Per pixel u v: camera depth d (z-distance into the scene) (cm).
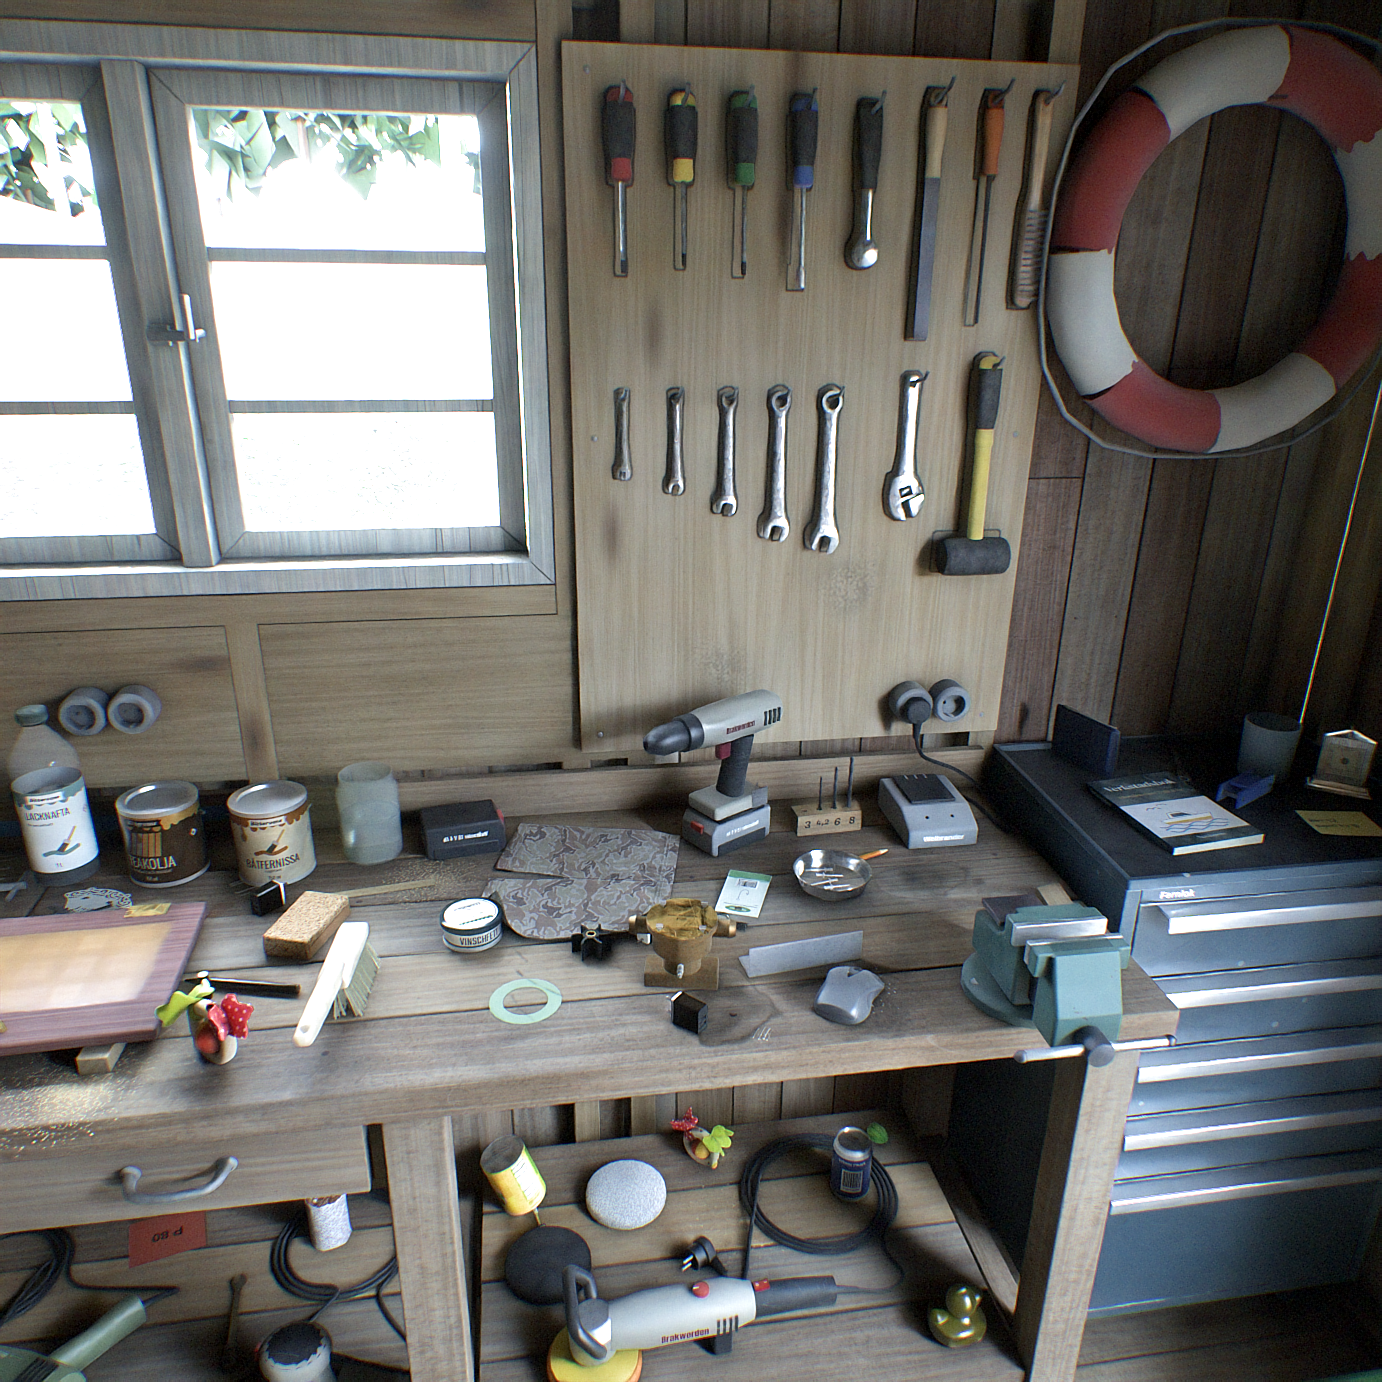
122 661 155.6
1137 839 156.2
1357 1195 175.2
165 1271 170.4
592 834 166.8
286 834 150.4
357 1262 172.5
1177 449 163.0
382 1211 181.7
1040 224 150.9
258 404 151.5
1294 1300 194.1
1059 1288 150.3
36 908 146.4
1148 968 150.1
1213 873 145.8
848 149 145.0
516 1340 160.5
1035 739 191.1
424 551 162.3
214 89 136.7
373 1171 128.4
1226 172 160.4
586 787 172.6
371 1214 181.1
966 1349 160.2
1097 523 177.9
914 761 180.7
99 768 160.8
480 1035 123.9
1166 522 179.8
